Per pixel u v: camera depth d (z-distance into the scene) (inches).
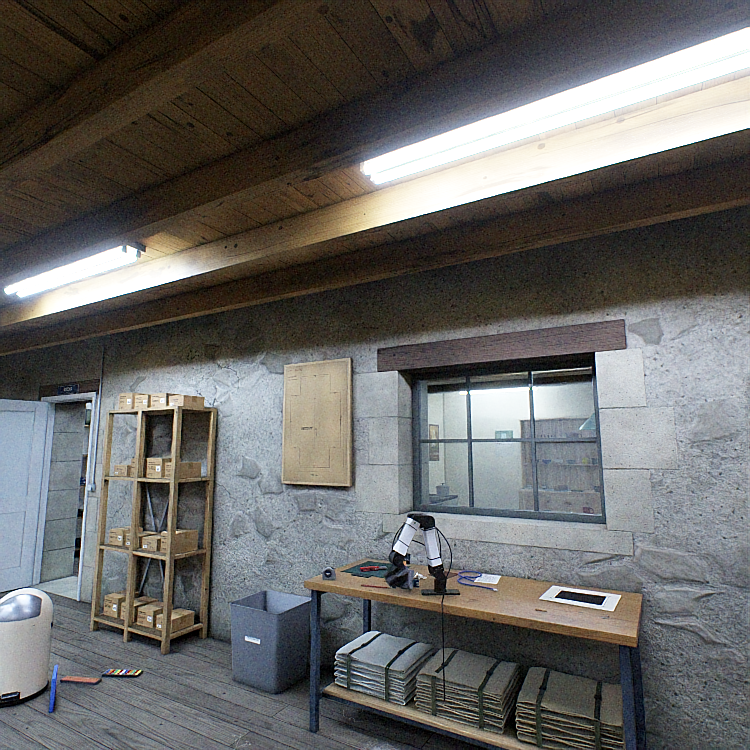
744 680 90.16
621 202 96.26
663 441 101.09
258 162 81.27
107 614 165.47
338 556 137.62
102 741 102.34
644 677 97.97
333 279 130.60
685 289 102.46
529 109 70.30
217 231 115.82
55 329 201.52
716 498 95.54
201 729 106.51
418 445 138.99
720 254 100.06
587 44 55.64
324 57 64.17
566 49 56.82
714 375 98.10
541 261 118.54
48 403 230.47
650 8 52.64
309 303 154.21
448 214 91.54
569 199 101.50
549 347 114.83
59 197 99.79
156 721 109.71
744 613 91.30
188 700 118.73
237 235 116.86
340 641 134.03
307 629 132.18
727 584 93.09
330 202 102.27
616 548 103.00
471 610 90.01
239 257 115.58
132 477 164.74
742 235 98.54
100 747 100.29
